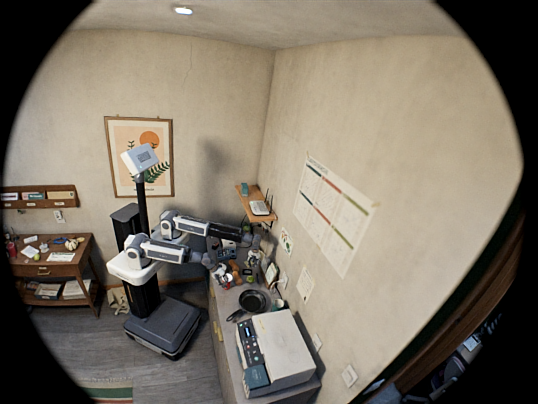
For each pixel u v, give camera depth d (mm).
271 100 1871
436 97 627
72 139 1597
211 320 2051
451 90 580
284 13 727
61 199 1709
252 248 1659
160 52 1519
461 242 577
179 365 1855
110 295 2197
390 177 812
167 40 1494
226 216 2393
